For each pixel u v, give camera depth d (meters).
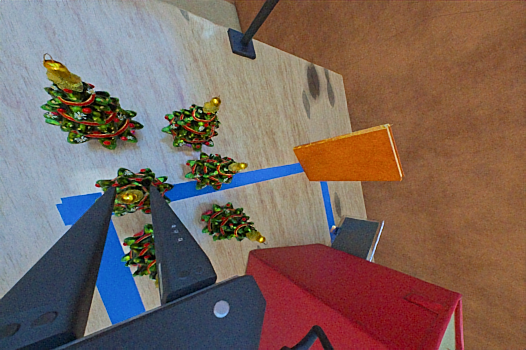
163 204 0.126
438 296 0.250
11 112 0.187
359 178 0.372
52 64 0.105
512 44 0.460
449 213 0.658
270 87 0.418
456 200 0.632
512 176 0.520
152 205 0.127
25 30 0.195
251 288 0.070
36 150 0.196
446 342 0.273
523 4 0.433
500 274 0.599
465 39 0.516
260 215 0.383
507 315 0.614
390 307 0.203
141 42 0.261
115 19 0.244
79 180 0.215
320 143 0.382
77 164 0.215
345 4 0.727
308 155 0.430
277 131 0.426
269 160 0.406
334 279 0.262
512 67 0.469
